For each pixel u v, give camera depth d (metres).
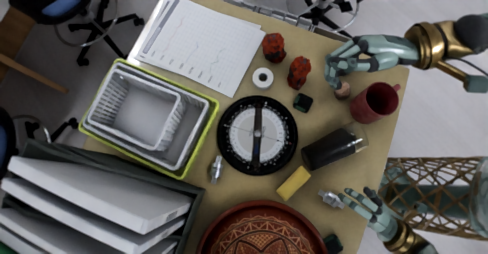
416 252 0.487
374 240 1.437
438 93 1.616
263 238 0.522
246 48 0.726
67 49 1.756
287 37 0.735
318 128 0.676
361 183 0.643
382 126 0.673
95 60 1.729
